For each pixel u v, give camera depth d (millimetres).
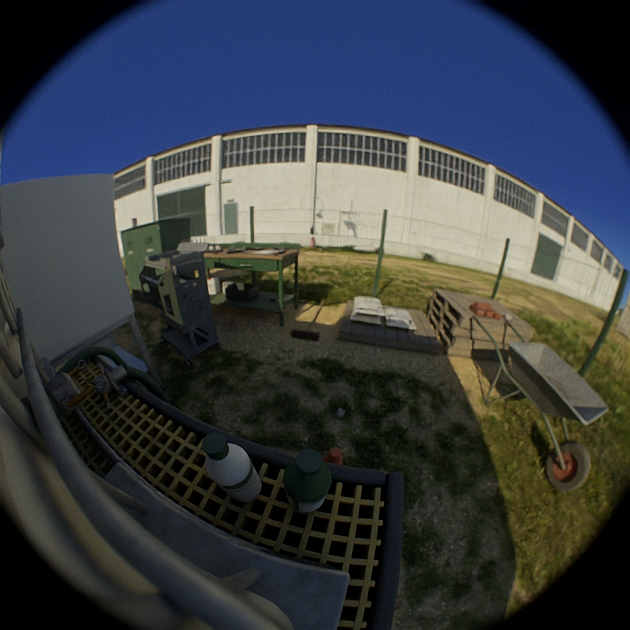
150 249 2439
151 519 117
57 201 378
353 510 256
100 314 790
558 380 794
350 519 240
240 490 223
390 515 239
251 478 239
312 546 523
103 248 736
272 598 68
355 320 2391
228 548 115
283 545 194
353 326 2251
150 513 123
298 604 63
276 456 361
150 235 2326
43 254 390
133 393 451
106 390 383
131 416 374
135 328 1080
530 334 1534
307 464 189
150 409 445
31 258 329
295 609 58
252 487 246
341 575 95
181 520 131
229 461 209
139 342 1113
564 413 503
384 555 170
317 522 635
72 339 613
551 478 449
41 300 418
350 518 242
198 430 393
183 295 1441
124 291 942
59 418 136
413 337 2061
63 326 556
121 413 372
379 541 195
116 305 896
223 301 2607
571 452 394
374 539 199
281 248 2497
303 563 123
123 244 2566
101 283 771
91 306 725
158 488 247
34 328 386
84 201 528
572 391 633
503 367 1168
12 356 56
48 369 260
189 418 417
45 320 448
